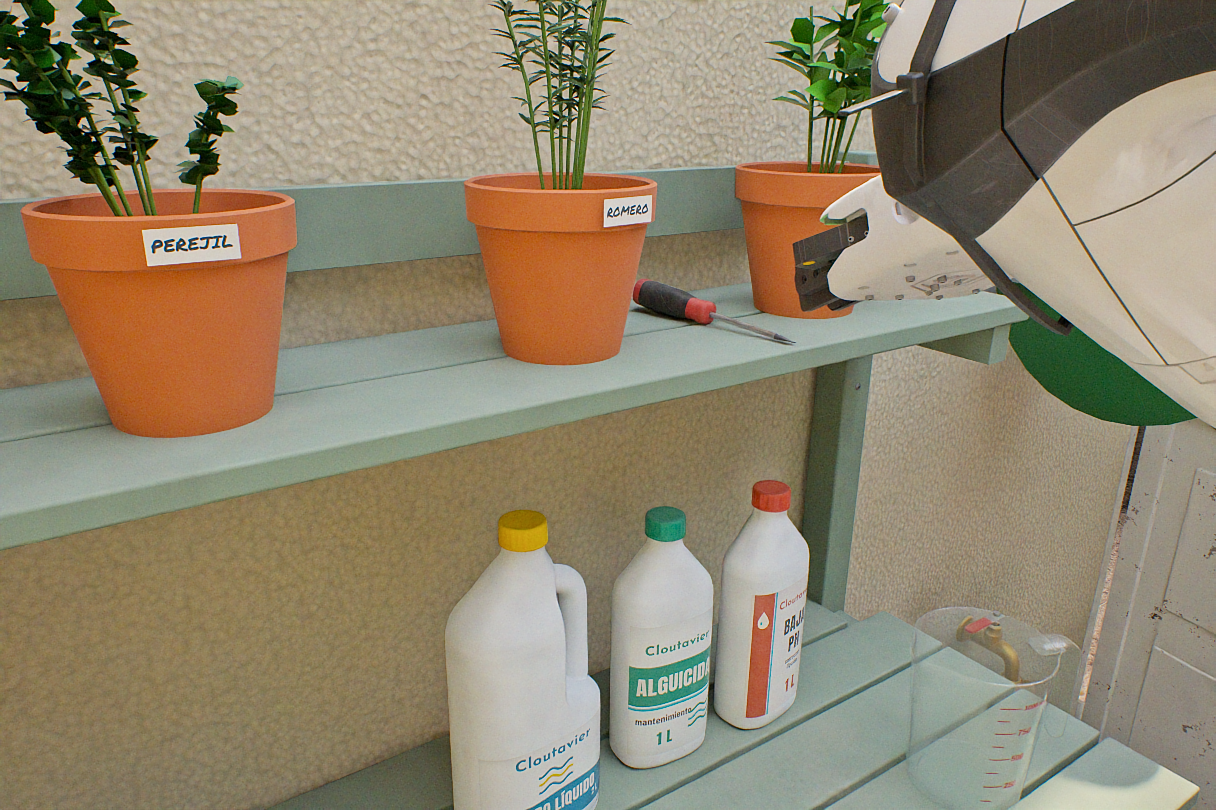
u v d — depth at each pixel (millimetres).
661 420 953
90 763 707
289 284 692
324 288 708
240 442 506
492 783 706
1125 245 220
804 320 793
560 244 609
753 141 918
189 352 491
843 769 847
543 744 715
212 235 466
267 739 790
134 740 722
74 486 449
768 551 842
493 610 677
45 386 595
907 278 432
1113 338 254
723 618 875
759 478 1069
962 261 413
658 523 782
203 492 471
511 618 676
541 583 689
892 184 247
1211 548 1562
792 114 938
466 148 743
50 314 607
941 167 222
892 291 459
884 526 1249
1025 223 227
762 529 848
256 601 749
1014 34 198
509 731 693
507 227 607
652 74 826
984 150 211
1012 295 267
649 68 823
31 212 464
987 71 204
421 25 694
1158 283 225
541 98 769
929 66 219
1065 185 212
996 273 258
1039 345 1121
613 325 660
